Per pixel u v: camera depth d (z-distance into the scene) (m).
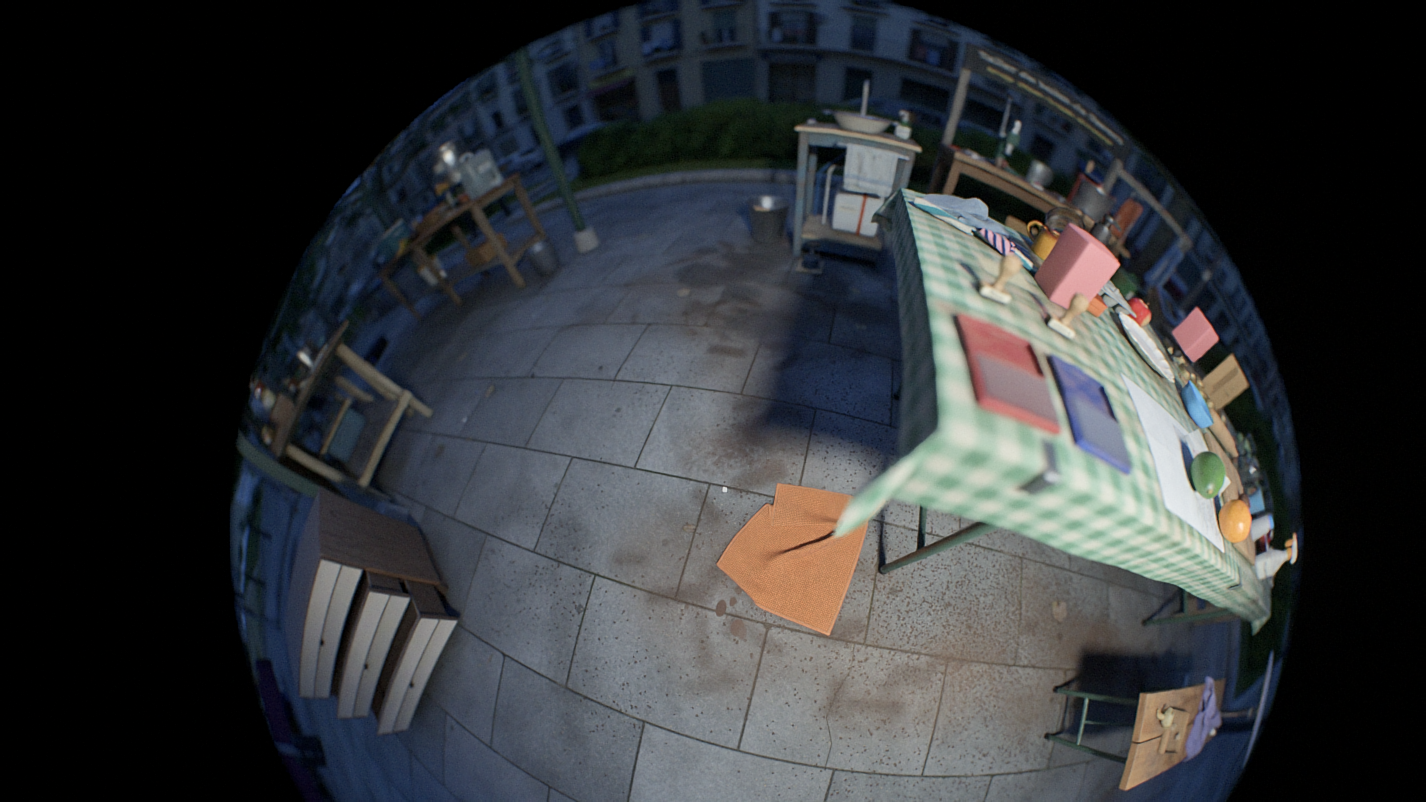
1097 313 0.294
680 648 0.832
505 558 0.909
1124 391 0.245
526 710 0.755
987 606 0.854
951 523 0.939
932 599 0.866
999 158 0.555
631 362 1.163
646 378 1.130
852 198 1.098
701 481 0.988
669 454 1.018
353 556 0.455
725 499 0.967
